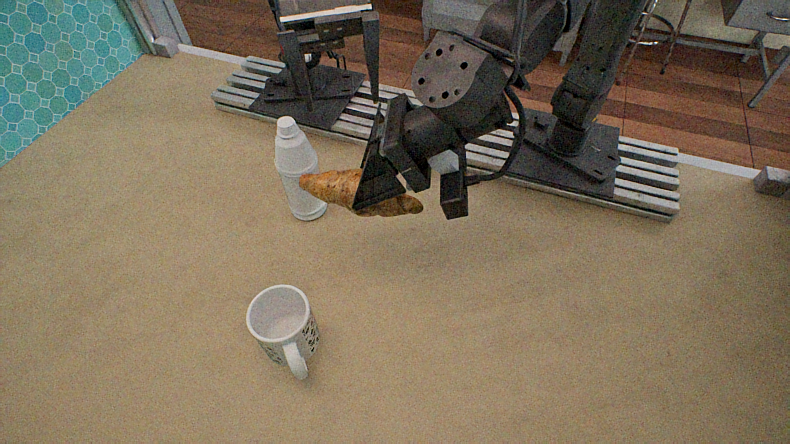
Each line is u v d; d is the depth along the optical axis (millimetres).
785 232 732
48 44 871
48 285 690
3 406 580
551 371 597
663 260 702
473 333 632
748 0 1937
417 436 551
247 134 899
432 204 779
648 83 2443
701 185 798
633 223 748
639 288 672
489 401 575
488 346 620
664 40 2266
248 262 711
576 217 757
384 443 546
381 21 2889
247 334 636
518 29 380
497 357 610
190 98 974
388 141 446
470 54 358
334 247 726
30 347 629
